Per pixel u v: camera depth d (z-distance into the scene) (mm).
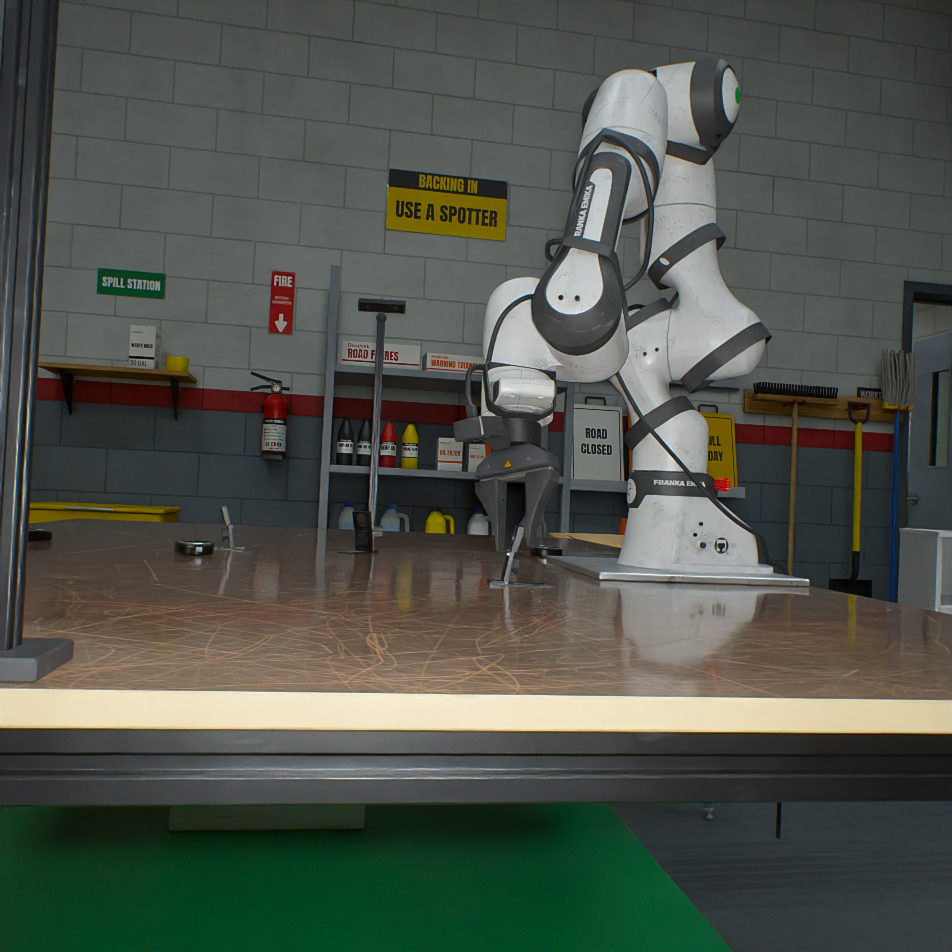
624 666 525
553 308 932
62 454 3877
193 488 3976
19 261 430
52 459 3869
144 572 941
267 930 1227
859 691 483
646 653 574
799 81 4548
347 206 4118
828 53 4580
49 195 3882
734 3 4488
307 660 497
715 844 2211
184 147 3988
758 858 2135
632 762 463
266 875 1401
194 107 3999
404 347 3783
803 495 4520
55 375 3876
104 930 1206
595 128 1071
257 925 1240
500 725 433
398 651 539
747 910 1854
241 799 423
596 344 950
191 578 903
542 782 446
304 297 4076
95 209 3916
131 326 3774
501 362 1025
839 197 4580
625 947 1227
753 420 4476
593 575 1134
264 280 4045
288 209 4069
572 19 4330
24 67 436
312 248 4086
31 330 442
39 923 1217
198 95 4003
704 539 1218
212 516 3989
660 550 1211
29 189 432
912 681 520
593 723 440
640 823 2333
